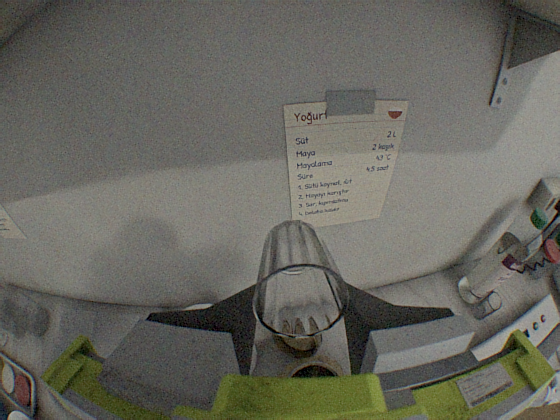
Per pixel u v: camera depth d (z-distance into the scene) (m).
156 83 0.140
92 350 0.068
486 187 0.259
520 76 0.133
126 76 0.131
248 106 0.165
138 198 0.216
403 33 0.126
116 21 0.099
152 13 0.103
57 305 0.391
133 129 0.163
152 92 0.145
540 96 0.144
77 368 0.050
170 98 0.151
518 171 0.241
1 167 0.144
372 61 0.144
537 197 0.274
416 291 0.427
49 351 0.301
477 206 0.290
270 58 0.140
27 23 0.063
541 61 0.110
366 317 0.079
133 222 0.240
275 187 0.226
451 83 0.153
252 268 0.331
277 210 0.249
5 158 0.139
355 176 0.223
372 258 0.350
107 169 0.185
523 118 0.172
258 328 0.400
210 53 0.132
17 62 0.082
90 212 0.221
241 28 0.123
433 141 0.199
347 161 0.209
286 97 0.163
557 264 0.378
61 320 0.366
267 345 0.377
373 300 0.095
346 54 0.140
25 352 0.271
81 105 0.136
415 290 0.429
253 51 0.135
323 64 0.146
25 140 0.137
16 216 0.203
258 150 0.194
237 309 0.093
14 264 0.301
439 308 0.074
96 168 0.182
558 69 0.106
